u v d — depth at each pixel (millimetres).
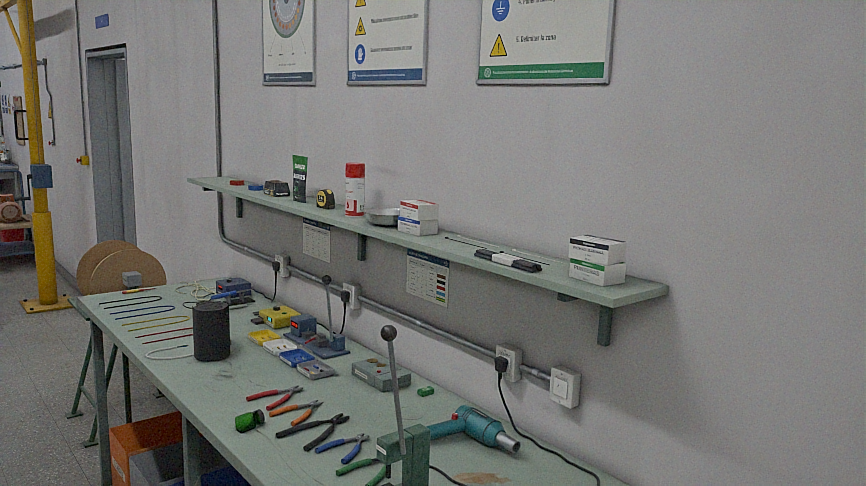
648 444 1572
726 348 1401
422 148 2113
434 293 2135
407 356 2285
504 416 1943
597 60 1570
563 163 1685
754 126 1312
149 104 4128
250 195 2669
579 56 1608
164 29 3797
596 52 1570
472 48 1896
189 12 3486
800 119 1245
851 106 1179
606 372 1646
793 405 1306
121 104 5341
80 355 4698
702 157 1400
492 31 1821
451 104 1988
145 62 4109
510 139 1817
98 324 2704
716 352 1419
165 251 4167
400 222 2009
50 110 6397
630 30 1502
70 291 6211
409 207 1971
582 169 1642
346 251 2523
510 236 1853
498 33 1805
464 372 2062
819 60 1211
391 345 1363
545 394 1810
